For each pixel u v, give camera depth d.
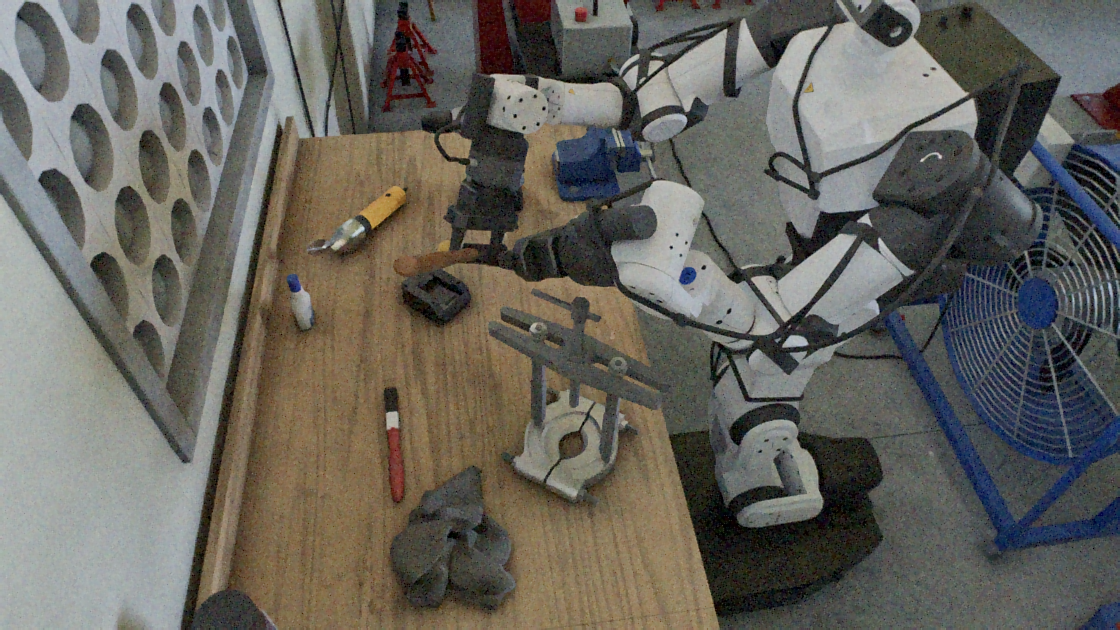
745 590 1.739
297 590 1.024
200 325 1.100
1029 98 0.916
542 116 1.109
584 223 0.800
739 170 3.068
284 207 1.517
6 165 0.635
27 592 0.632
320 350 1.303
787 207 1.144
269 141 1.570
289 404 1.227
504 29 2.269
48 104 0.784
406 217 1.538
